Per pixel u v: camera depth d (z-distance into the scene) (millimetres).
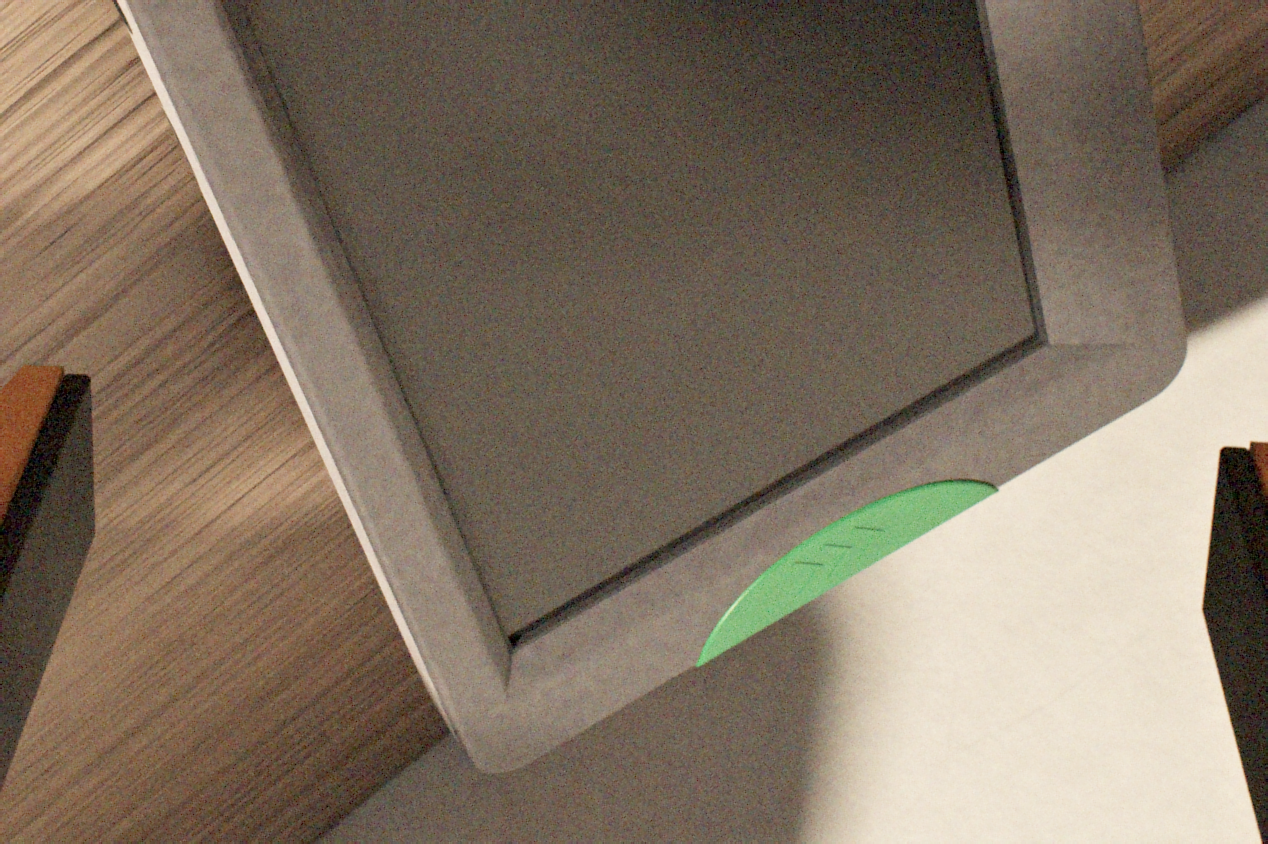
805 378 305
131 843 352
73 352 291
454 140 265
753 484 311
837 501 314
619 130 273
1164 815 331
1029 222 304
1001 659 346
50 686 325
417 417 282
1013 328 315
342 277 266
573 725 316
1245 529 205
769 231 290
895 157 292
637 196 279
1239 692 205
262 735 351
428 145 264
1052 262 309
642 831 356
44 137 270
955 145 294
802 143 285
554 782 364
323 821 369
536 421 291
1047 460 355
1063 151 299
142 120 274
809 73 280
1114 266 312
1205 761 331
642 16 266
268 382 308
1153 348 323
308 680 348
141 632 326
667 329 291
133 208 282
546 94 267
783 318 298
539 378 287
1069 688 342
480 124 265
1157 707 336
